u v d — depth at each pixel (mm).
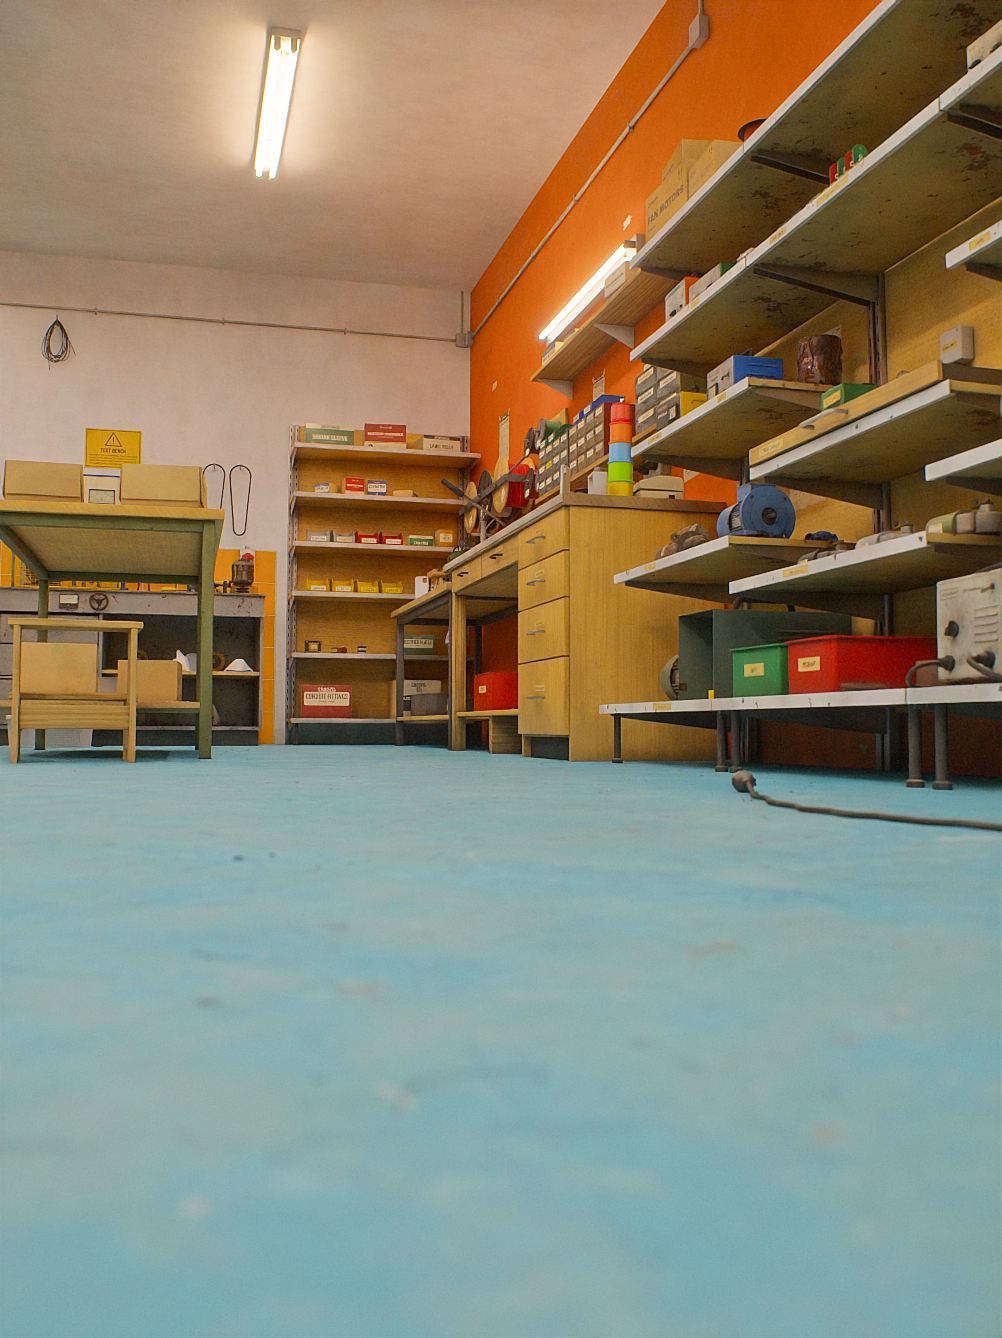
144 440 7161
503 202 6392
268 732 7252
